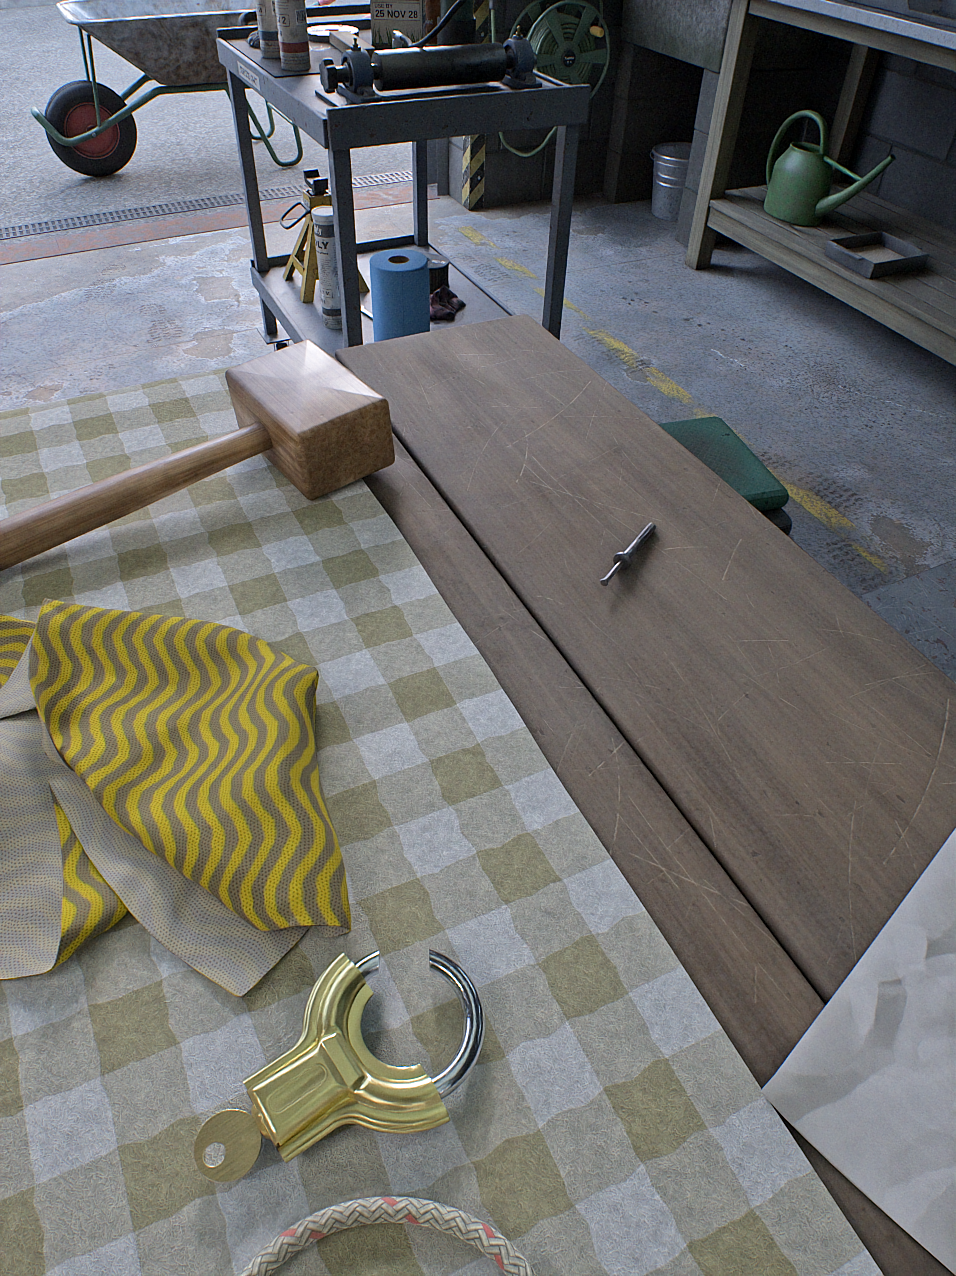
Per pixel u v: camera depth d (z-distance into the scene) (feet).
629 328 8.541
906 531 6.268
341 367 2.019
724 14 8.469
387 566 1.812
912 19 6.464
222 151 12.588
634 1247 0.962
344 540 1.870
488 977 1.190
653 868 1.331
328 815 1.322
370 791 1.401
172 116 13.997
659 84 10.359
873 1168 1.030
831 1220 0.983
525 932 1.238
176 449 2.111
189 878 1.253
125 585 1.751
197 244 9.899
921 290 7.538
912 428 7.322
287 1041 1.120
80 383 7.533
